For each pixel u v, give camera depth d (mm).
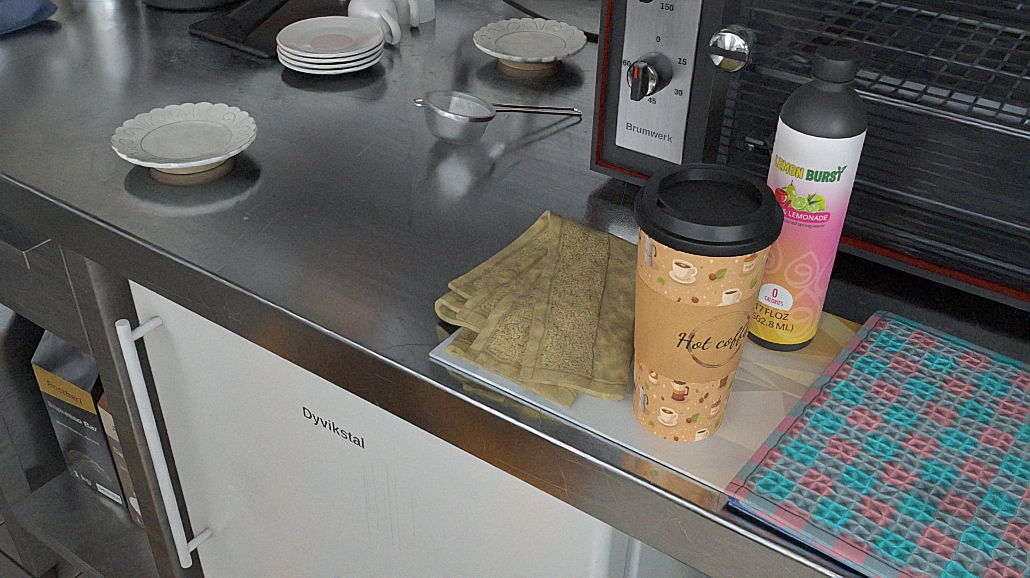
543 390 628
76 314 1000
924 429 605
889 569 516
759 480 567
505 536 769
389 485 834
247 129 911
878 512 548
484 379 651
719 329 545
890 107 696
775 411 629
